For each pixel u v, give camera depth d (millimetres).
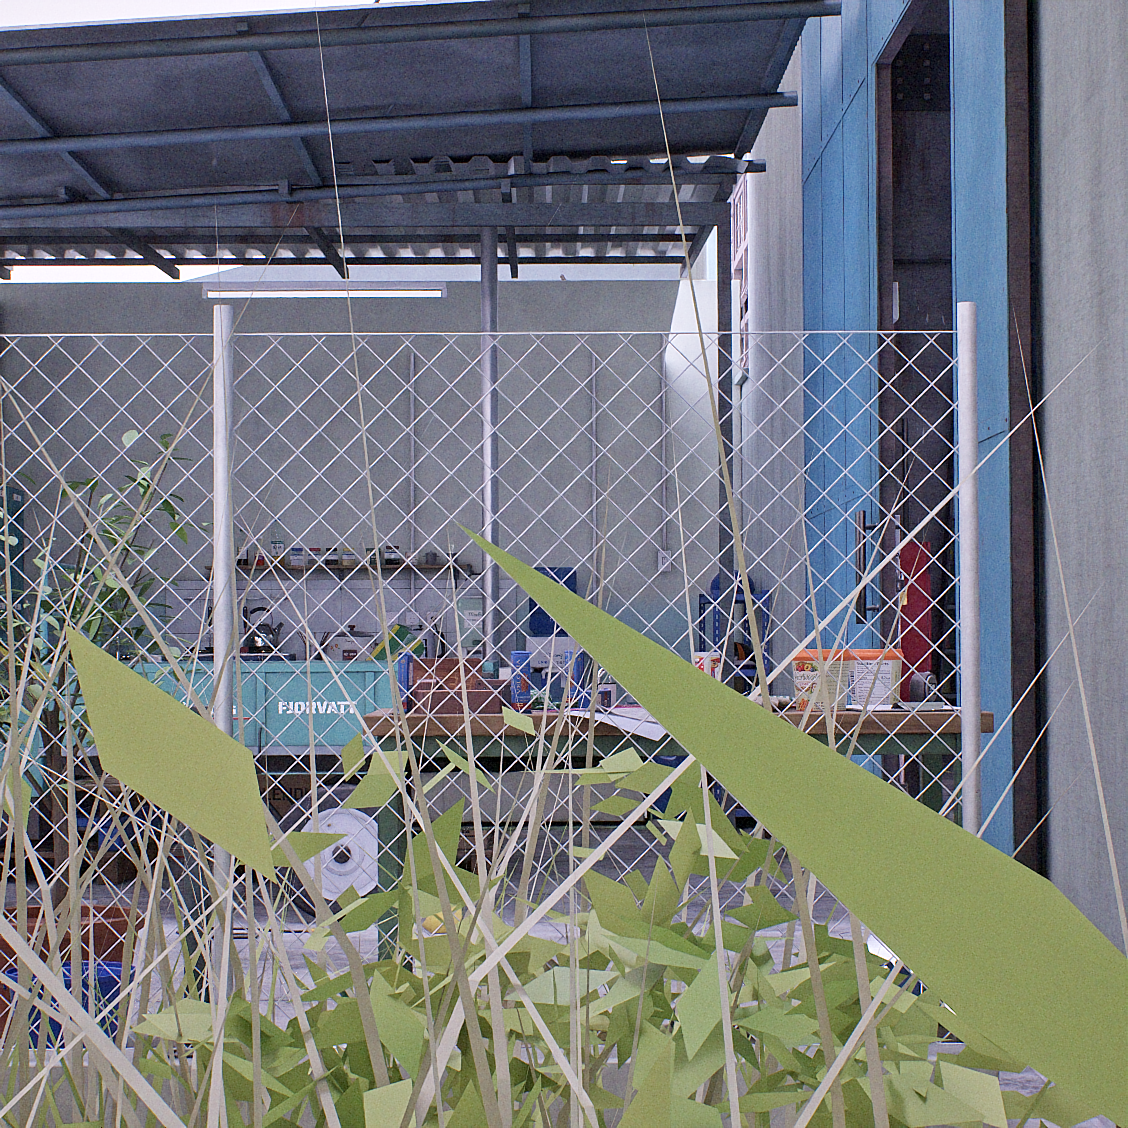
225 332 4344
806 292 9875
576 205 10951
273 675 8315
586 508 14095
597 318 14132
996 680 5774
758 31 8739
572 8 8269
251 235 12913
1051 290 5526
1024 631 5583
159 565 14063
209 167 10533
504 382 14115
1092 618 5129
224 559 4330
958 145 6264
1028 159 5620
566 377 14119
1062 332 5411
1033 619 5584
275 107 9284
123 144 9511
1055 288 5482
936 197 10936
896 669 4864
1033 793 5571
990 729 4479
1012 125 5621
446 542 14082
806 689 4579
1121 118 4852
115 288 14115
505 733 4471
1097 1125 4806
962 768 4343
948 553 10777
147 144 9516
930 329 10915
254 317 14116
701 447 14112
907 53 10947
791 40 8743
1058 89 5441
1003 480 5674
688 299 14140
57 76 8717
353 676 8318
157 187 10907
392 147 10325
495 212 10947
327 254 12942
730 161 10689
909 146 10942
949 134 10946
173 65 8706
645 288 14141
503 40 8646
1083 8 5186
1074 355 5290
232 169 10609
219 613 4327
